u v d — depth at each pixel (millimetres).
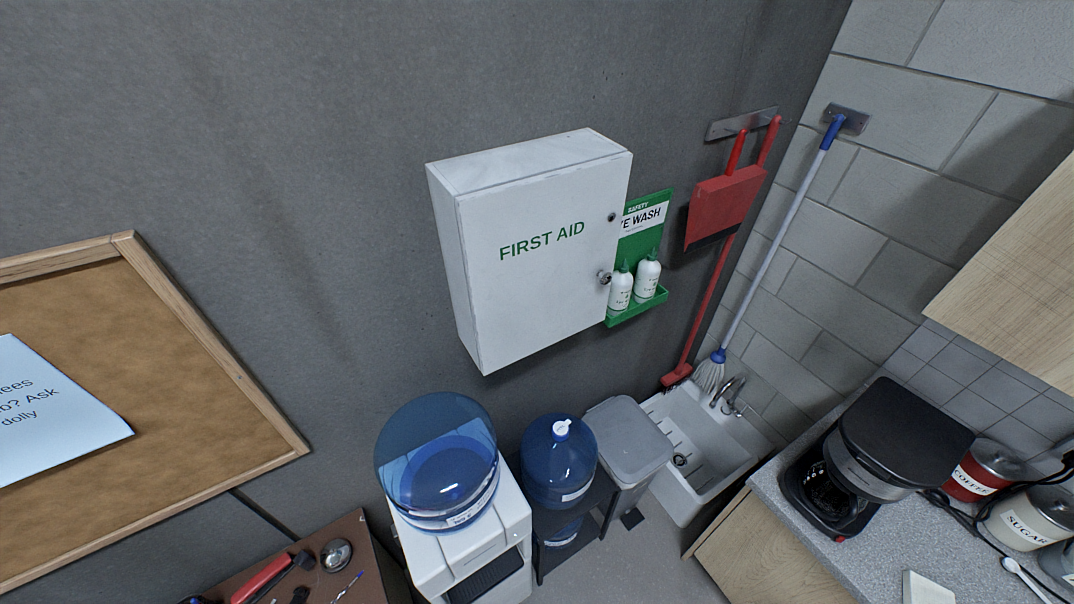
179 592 1047
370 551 1140
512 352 936
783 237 1459
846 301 1348
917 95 1020
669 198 1141
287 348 787
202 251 610
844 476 907
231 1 472
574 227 794
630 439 1595
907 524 1061
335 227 696
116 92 467
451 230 711
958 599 944
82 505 737
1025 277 752
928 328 1168
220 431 800
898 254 1175
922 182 1072
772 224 1477
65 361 587
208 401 747
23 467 631
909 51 1004
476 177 675
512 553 1276
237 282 664
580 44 735
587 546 1811
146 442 730
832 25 1085
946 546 1025
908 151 1074
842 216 1267
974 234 1020
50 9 409
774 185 1420
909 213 1119
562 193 724
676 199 1180
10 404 580
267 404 812
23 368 563
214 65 497
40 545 740
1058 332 741
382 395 1011
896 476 809
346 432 1022
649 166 1031
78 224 517
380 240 755
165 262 593
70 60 435
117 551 861
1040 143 878
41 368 574
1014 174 927
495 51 663
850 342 1385
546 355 1312
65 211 504
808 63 1128
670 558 1783
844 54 1122
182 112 507
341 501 1189
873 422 894
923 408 923
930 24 960
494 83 694
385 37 572
